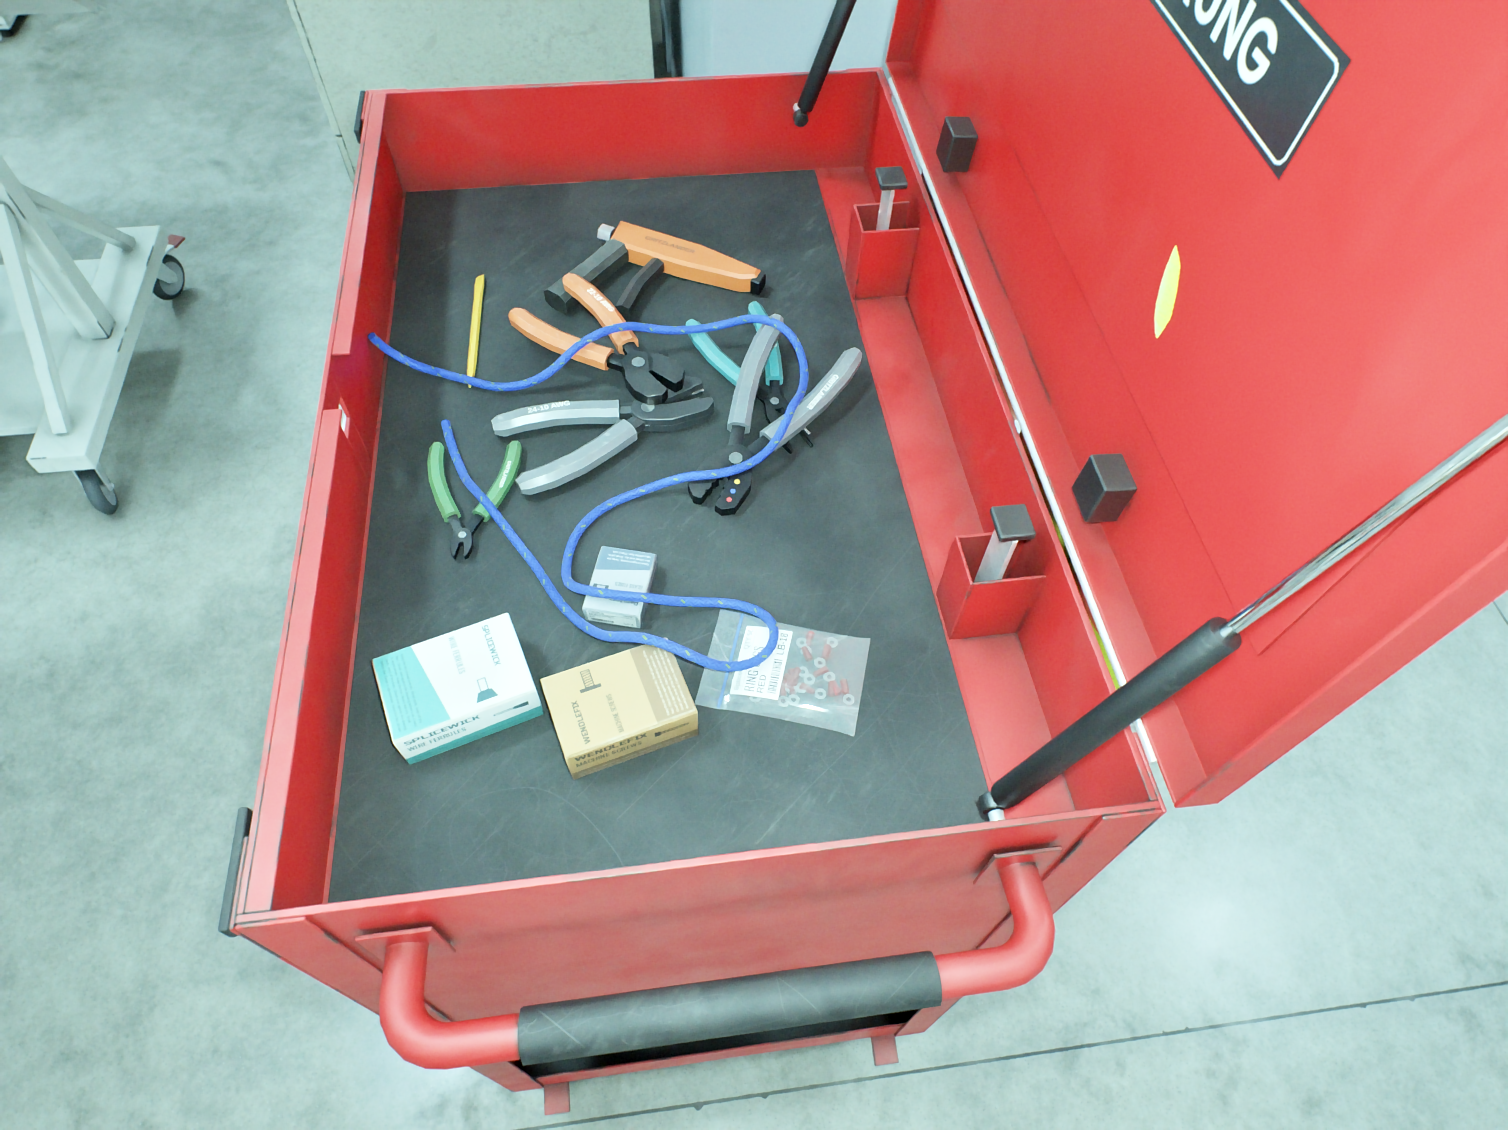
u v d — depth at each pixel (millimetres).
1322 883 1520
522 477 802
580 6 1799
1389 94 411
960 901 690
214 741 1600
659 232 1017
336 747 680
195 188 2423
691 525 803
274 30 2853
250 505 1875
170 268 2156
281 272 2256
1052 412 731
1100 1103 1339
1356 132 429
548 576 771
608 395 883
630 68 1908
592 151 1037
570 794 670
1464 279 380
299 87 2689
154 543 1818
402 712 657
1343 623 457
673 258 960
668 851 650
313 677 649
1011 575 756
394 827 654
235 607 1745
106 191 2406
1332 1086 1359
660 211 1037
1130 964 1444
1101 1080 1355
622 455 843
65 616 1725
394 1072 1336
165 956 1412
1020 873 596
